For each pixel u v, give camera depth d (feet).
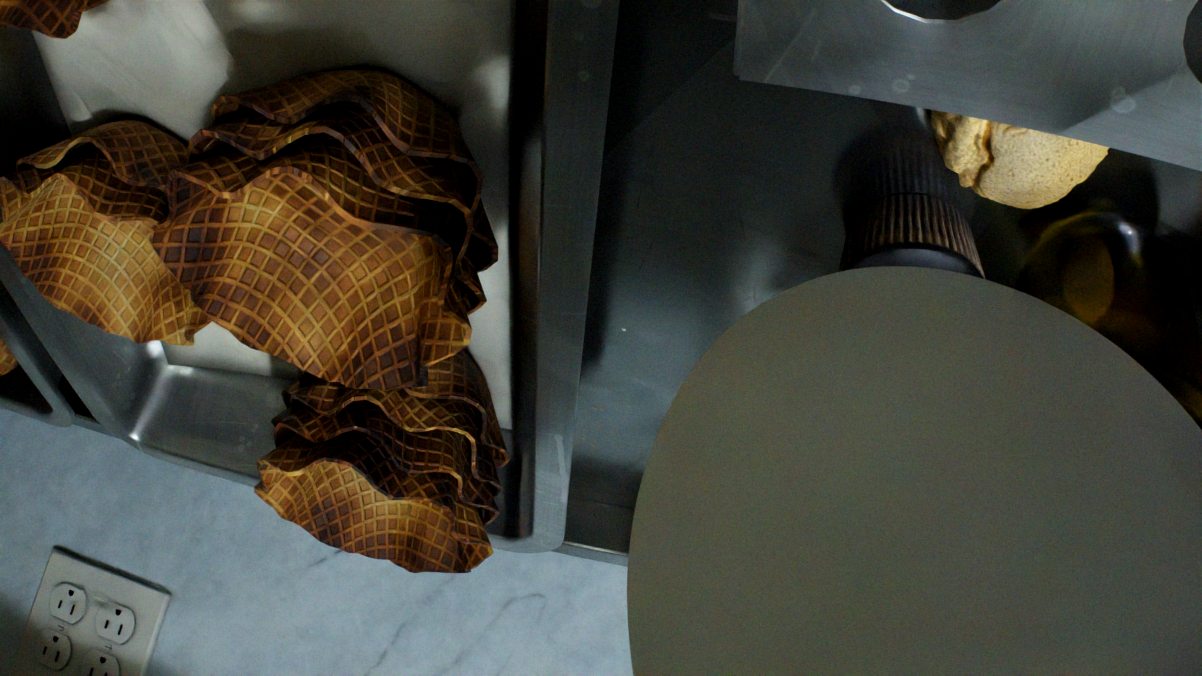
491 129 1.142
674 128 1.107
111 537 1.948
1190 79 0.521
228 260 1.112
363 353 1.175
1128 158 0.973
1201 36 0.798
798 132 1.073
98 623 1.798
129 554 1.932
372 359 1.170
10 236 1.184
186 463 1.809
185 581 1.917
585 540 1.989
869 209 1.134
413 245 1.150
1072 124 0.588
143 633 1.813
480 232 1.068
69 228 1.279
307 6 1.011
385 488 1.314
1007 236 1.136
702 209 1.217
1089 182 1.023
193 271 1.055
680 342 1.478
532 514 1.744
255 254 1.149
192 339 1.303
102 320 1.341
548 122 0.851
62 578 1.851
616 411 1.695
